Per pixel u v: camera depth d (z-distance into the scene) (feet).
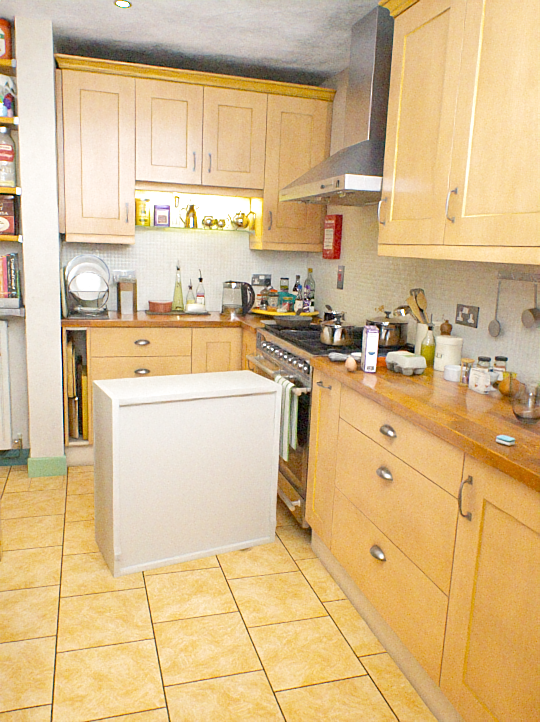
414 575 5.974
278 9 9.147
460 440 5.108
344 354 8.692
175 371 12.085
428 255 7.219
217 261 13.527
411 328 9.687
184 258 13.298
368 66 9.143
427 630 5.761
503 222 5.908
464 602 5.185
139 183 11.754
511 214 5.797
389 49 9.000
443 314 8.815
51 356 11.088
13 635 6.846
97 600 7.579
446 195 6.825
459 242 6.604
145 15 9.616
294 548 9.098
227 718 5.776
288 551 9.013
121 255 12.896
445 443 5.419
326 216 12.560
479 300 8.006
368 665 6.598
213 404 8.384
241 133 12.087
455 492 5.285
